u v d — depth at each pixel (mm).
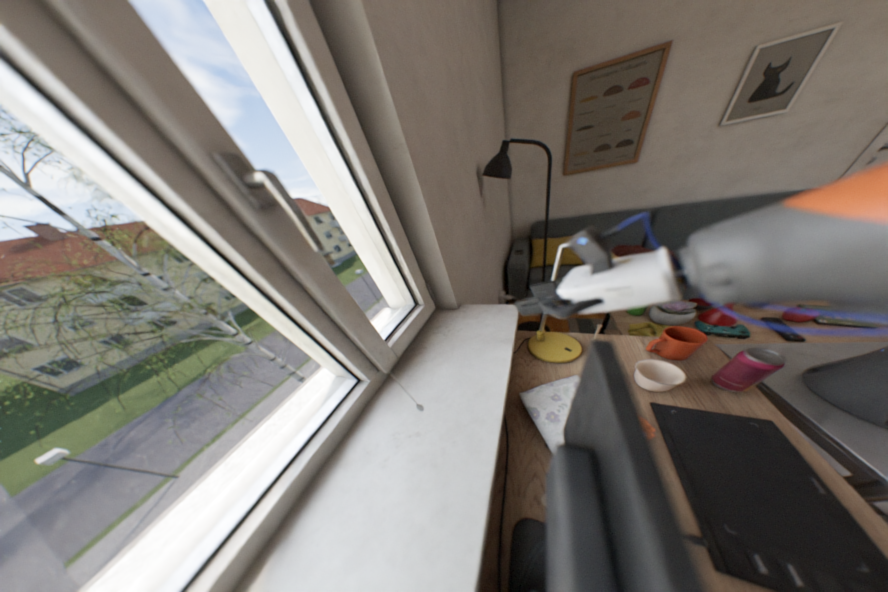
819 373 551
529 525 372
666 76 1381
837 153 1430
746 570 299
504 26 1398
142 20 206
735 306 1112
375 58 403
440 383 548
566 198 2001
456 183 790
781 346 667
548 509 250
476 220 1055
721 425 449
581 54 1402
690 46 1283
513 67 1513
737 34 1220
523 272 1732
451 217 755
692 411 481
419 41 529
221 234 278
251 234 307
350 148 442
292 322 392
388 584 281
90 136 210
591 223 1849
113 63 193
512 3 1330
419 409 447
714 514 348
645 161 1689
